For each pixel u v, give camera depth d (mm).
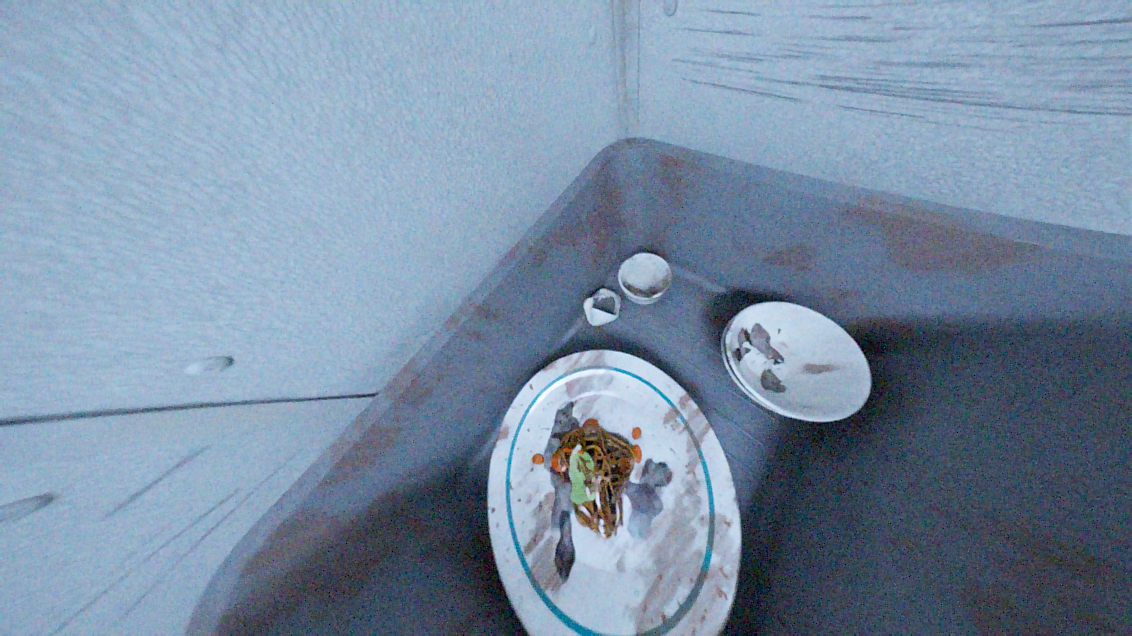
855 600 175
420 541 254
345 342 230
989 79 188
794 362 277
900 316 232
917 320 224
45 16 102
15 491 151
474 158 234
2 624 178
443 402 247
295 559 195
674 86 311
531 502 272
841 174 277
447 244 257
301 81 141
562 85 269
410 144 191
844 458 227
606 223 331
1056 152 198
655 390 284
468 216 260
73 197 118
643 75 324
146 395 161
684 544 234
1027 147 202
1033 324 176
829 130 255
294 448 247
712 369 315
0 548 160
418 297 263
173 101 121
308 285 188
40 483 155
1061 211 218
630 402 296
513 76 224
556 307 328
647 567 237
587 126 330
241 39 125
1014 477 152
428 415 240
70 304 130
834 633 176
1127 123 179
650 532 247
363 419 203
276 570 188
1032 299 174
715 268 334
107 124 115
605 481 254
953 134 214
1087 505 133
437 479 294
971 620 140
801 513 232
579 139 331
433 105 190
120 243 130
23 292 122
